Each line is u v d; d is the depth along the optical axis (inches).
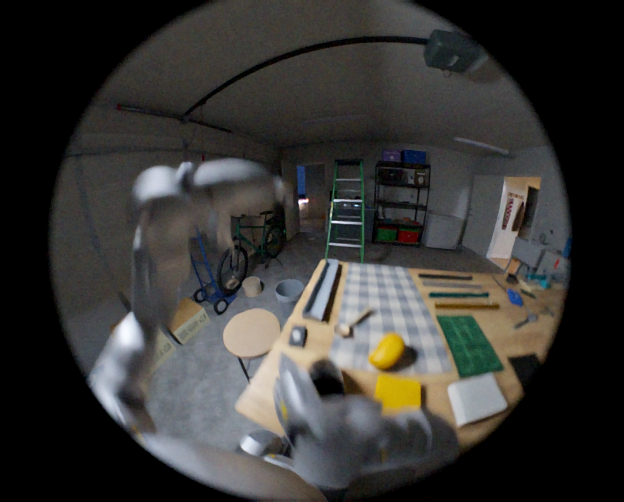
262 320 29.18
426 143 96.51
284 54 25.75
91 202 19.05
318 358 10.44
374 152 122.68
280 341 14.45
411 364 10.04
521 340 5.92
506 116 22.33
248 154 99.08
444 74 22.26
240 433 17.11
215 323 51.48
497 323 9.91
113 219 28.08
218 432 15.93
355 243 136.54
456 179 101.30
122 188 29.61
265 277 87.27
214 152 68.45
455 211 112.28
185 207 3.62
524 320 7.57
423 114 54.36
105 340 20.07
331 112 70.36
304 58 28.87
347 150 130.33
